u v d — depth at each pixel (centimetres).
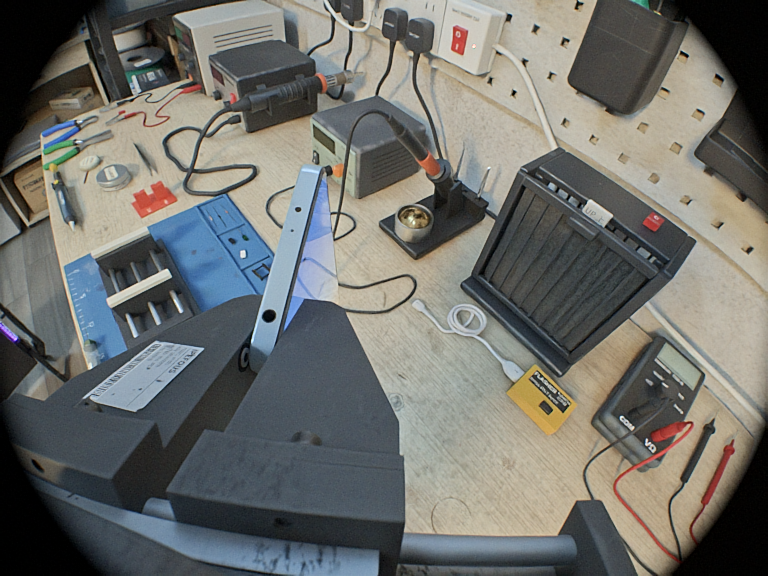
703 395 39.9
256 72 56.6
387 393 37.4
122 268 41.9
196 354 8.7
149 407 6.8
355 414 7.4
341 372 8.7
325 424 7.0
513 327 41.9
